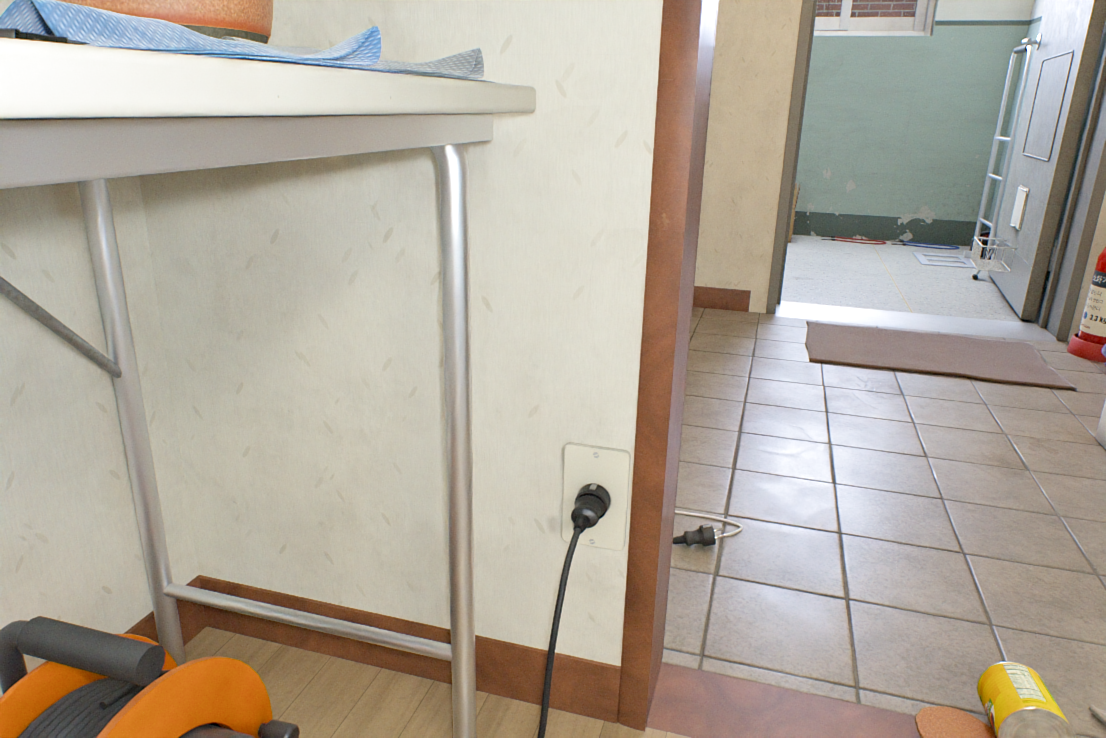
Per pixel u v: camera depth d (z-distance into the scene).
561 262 0.774
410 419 0.883
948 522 1.407
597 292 0.773
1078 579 1.244
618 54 0.698
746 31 2.548
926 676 1.020
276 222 0.852
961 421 1.871
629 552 0.852
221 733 0.610
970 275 3.575
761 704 0.965
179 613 1.024
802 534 1.354
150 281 0.919
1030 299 2.753
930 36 4.104
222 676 0.639
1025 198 2.972
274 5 0.775
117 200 0.860
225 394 0.948
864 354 2.348
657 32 0.683
